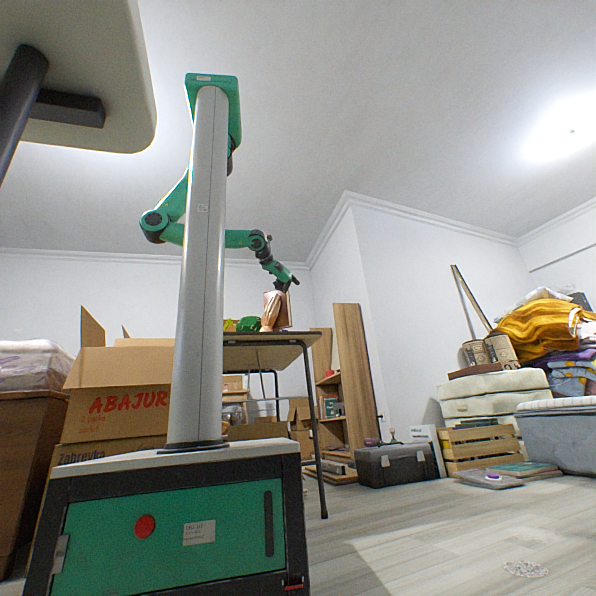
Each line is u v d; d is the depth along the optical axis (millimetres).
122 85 351
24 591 505
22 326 3537
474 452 1748
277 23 1895
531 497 1228
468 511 1123
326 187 3277
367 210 3523
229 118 1292
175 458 603
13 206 3126
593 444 1438
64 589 514
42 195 3023
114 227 3573
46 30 300
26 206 3141
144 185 3022
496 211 3923
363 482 1729
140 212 3378
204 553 553
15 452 1021
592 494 1208
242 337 1390
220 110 1128
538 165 3222
